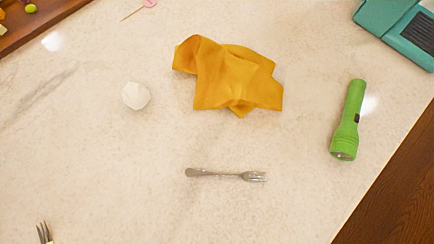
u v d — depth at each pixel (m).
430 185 1.340
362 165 0.475
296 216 0.442
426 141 1.425
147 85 0.529
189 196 0.451
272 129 0.498
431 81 0.541
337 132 0.466
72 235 0.427
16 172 0.462
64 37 0.569
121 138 0.488
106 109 0.508
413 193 1.324
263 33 0.580
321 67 0.550
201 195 0.452
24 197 0.447
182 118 0.504
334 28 0.587
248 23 0.589
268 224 0.437
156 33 0.576
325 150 0.484
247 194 0.454
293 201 0.451
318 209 0.446
